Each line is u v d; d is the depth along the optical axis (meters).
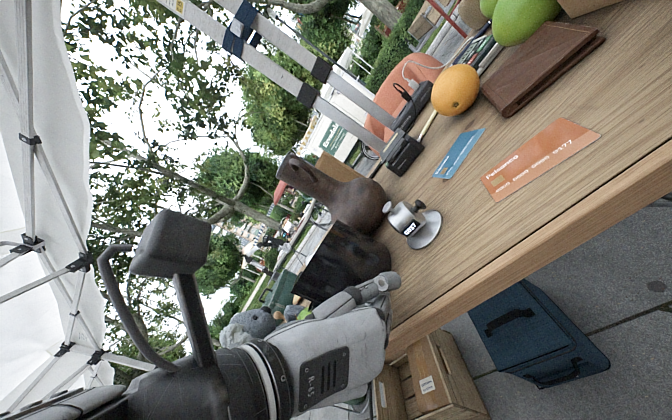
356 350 0.158
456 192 0.280
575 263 0.690
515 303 0.609
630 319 0.543
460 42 2.831
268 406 0.111
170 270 0.091
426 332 0.242
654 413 0.455
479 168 0.264
